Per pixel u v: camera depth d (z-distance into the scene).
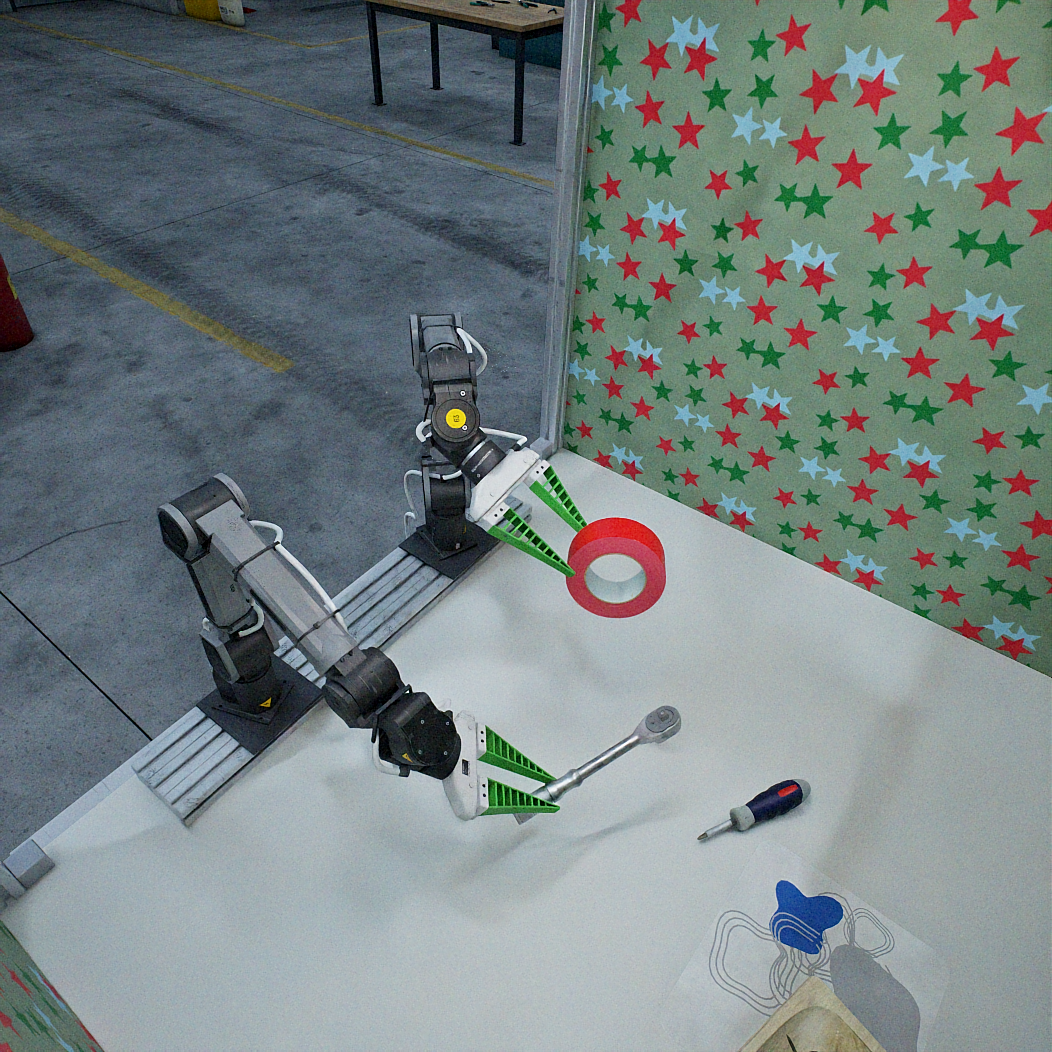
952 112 0.975
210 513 0.862
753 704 1.257
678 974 0.958
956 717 1.252
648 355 1.468
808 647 1.349
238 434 3.029
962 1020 0.932
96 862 1.034
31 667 2.187
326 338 3.600
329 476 2.858
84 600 2.376
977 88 0.947
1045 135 0.932
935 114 0.987
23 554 2.511
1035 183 0.963
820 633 1.373
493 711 1.230
